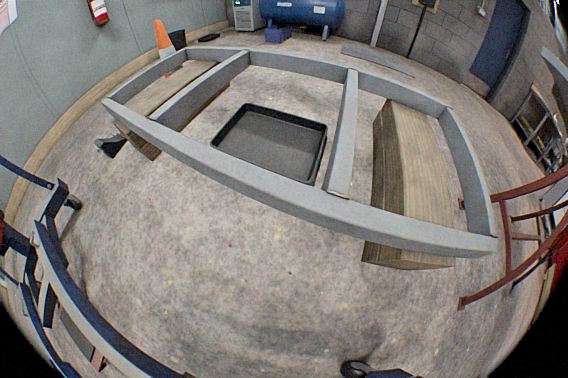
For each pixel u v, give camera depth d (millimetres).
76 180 489
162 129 337
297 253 397
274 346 215
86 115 902
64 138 713
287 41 1694
